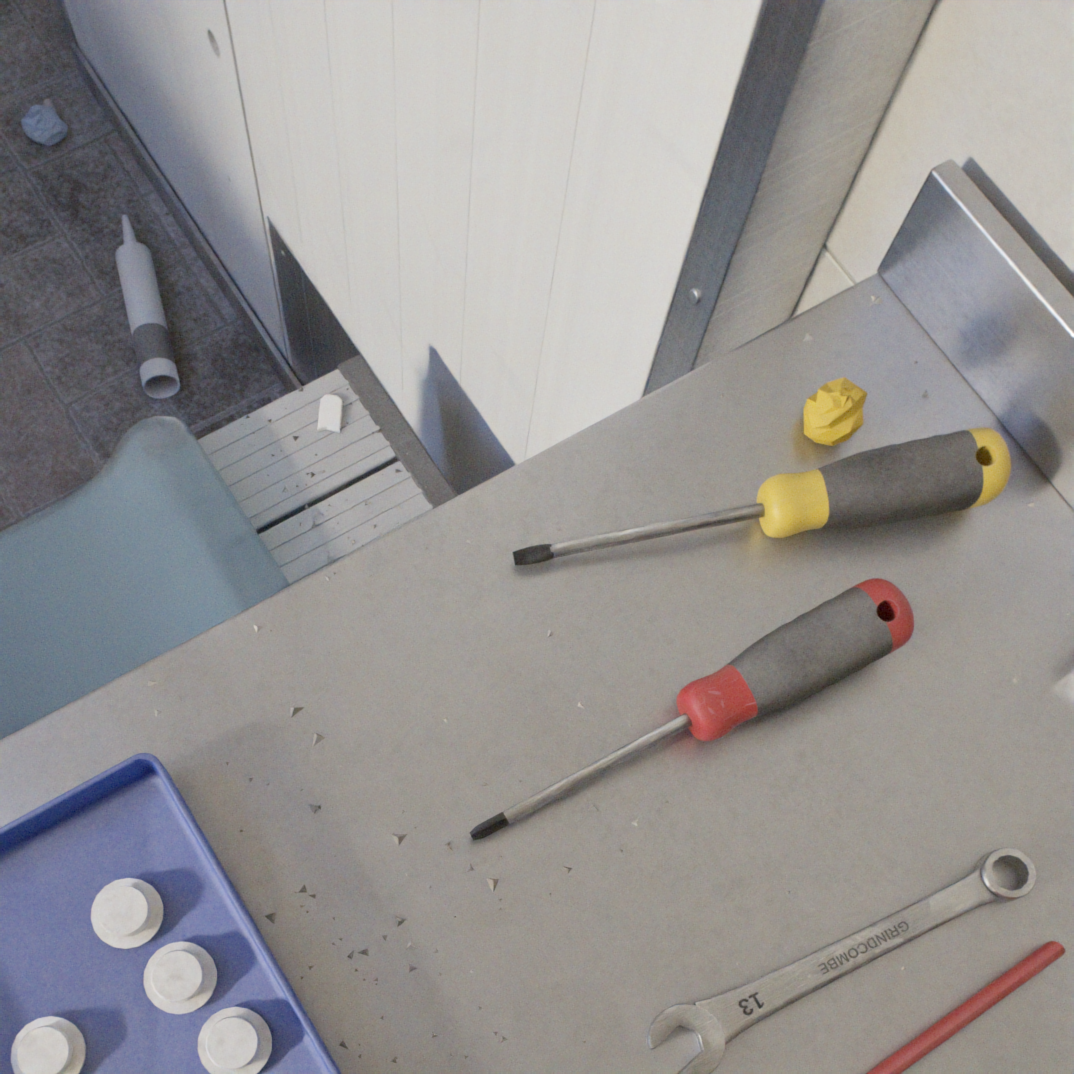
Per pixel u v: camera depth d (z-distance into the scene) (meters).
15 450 1.464
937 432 0.509
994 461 0.472
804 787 0.468
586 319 0.707
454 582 0.490
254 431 0.905
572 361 0.754
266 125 1.050
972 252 0.475
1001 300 0.474
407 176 0.833
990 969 0.450
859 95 0.483
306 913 0.455
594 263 0.664
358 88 0.829
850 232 0.561
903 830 0.464
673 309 0.610
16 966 0.446
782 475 0.478
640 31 0.523
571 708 0.476
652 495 0.501
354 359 0.921
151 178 1.543
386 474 0.897
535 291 0.748
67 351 1.500
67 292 1.522
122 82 1.457
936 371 0.516
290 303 1.289
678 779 0.469
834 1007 0.446
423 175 0.808
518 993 0.447
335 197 0.988
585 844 0.462
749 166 0.499
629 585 0.490
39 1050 0.429
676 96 0.524
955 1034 0.444
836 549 0.495
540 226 0.698
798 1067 0.440
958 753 0.472
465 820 0.464
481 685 0.479
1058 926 0.454
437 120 0.745
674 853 0.461
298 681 0.479
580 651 0.483
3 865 0.456
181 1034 0.440
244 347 1.502
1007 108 0.452
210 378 1.490
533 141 0.654
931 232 0.488
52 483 1.452
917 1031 0.444
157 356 1.444
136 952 0.448
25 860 0.457
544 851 0.461
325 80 0.875
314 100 0.915
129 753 0.471
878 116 0.504
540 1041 0.443
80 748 0.472
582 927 0.454
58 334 1.506
